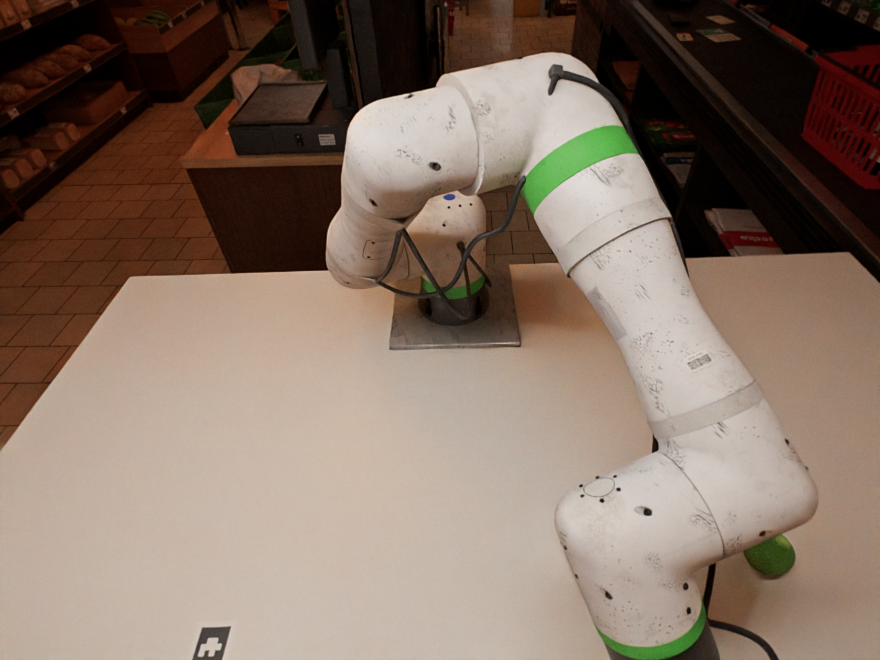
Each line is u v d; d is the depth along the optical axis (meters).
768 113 1.847
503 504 0.772
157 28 4.164
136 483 0.831
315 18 1.461
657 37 2.538
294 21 1.402
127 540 0.763
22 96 3.255
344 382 0.963
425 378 0.960
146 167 3.649
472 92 0.485
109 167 3.675
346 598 0.688
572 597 0.675
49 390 0.987
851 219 1.315
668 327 0.473
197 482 0.826
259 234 1.877
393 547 0.734
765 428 0.445
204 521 0.777
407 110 0.478
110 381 0.996
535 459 0.824
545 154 0.510
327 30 1.583
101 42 3.992
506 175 0.530
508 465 0.819
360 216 0.585
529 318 1.064
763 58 2.253
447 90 0.500
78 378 1.006
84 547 0.759
